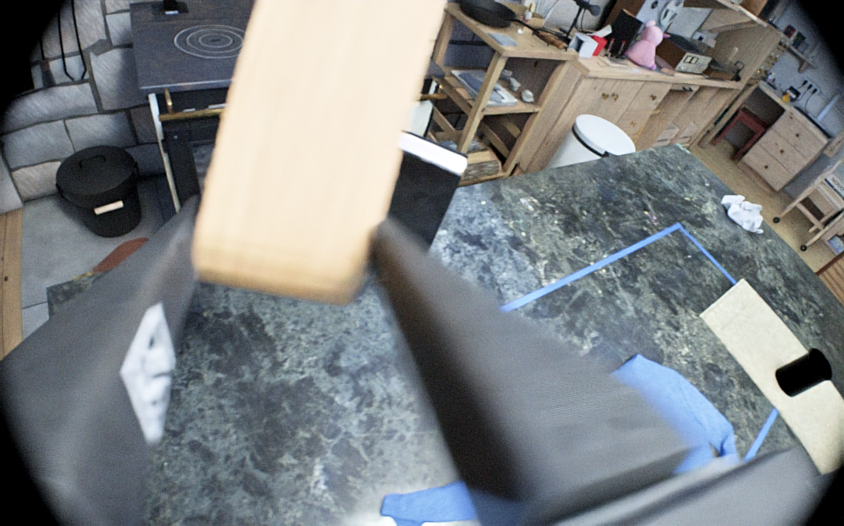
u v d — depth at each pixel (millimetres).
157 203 1549
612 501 55
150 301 72
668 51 2248
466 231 816
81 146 1346
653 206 1105
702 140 3864
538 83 2023
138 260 80
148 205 1530
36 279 1206
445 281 89
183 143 924
